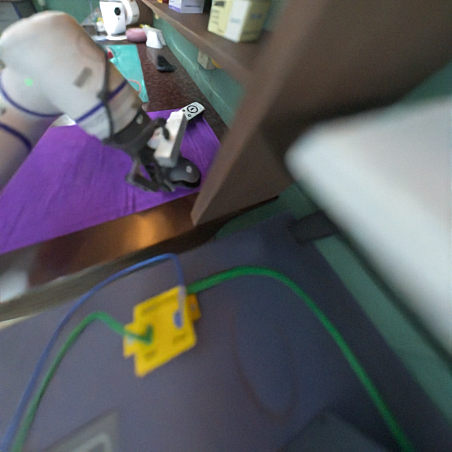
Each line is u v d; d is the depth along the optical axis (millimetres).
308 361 165
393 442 136
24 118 192
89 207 267
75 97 179
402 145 50
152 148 258
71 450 128
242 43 198
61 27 171
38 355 160
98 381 151
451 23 86
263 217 354
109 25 1019
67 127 410
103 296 192
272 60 75
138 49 932
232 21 201
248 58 155
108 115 179
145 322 165
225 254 228
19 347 163
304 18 60
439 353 147
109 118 179
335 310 192
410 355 165
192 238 454
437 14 77
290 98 87
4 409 140
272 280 210
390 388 155
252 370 159
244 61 148
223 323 181
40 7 2881
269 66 78
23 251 221
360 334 179
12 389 147
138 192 290
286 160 163
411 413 146
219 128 434
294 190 271
